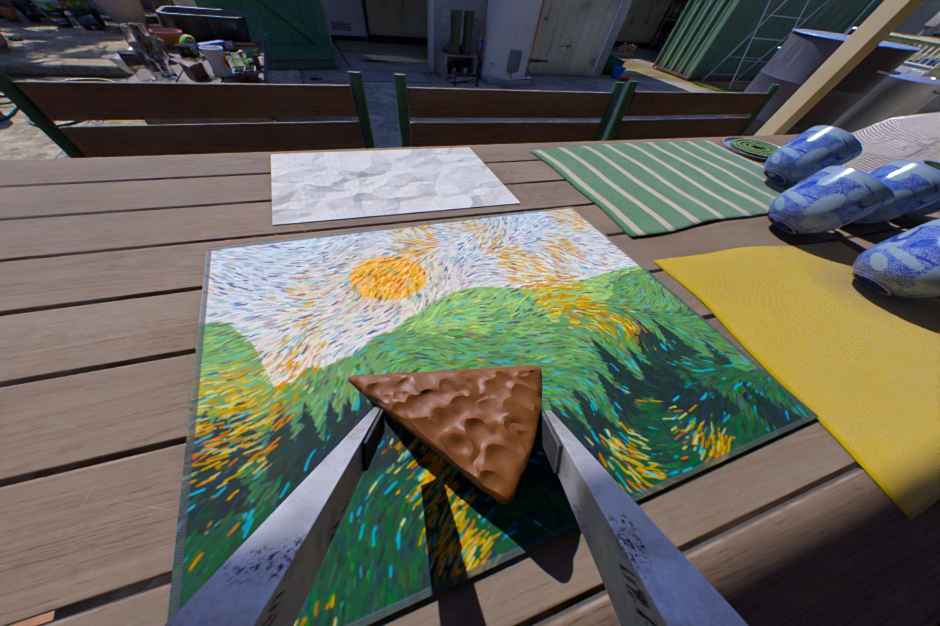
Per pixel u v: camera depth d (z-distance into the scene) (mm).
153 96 494
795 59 1664
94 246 301
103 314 252
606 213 428
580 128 748
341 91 566
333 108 583
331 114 590
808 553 187
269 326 254
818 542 191
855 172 359
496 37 2992
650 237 401
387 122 2332
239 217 351
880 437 241
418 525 175
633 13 5327
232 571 76
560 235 378
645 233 398
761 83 1827
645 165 549
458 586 163
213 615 67
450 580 161
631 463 208
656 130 833
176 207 357
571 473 127
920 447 238
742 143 676
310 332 254
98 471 182
